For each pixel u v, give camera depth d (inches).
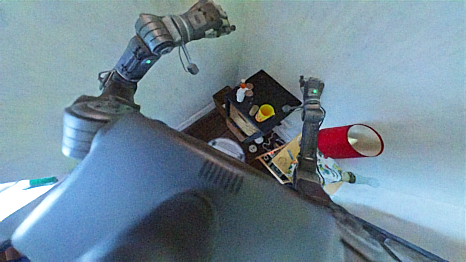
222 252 3.78
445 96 14.60
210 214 4.10
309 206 4.28
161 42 9.42
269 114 25.28
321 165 29.19
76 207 4.10
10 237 37.53
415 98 16.57
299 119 38.66
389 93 18.26
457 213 20.57
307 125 17.11
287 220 4.09
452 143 16.68
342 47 18.94
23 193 29.15
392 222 24.97
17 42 12.17
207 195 4.29
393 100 18.43
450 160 17.95
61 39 13.79
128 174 4.47
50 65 14.81
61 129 21.69
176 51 24.15
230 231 3.96
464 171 17.58
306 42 22.40
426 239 20.52
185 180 4.44
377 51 16.41
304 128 17.48
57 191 4.26
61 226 3.92
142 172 4.51
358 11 15.42
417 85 15.69
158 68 24.55
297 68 27.33
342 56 19.68
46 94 16.68
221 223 4.03
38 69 14.45
